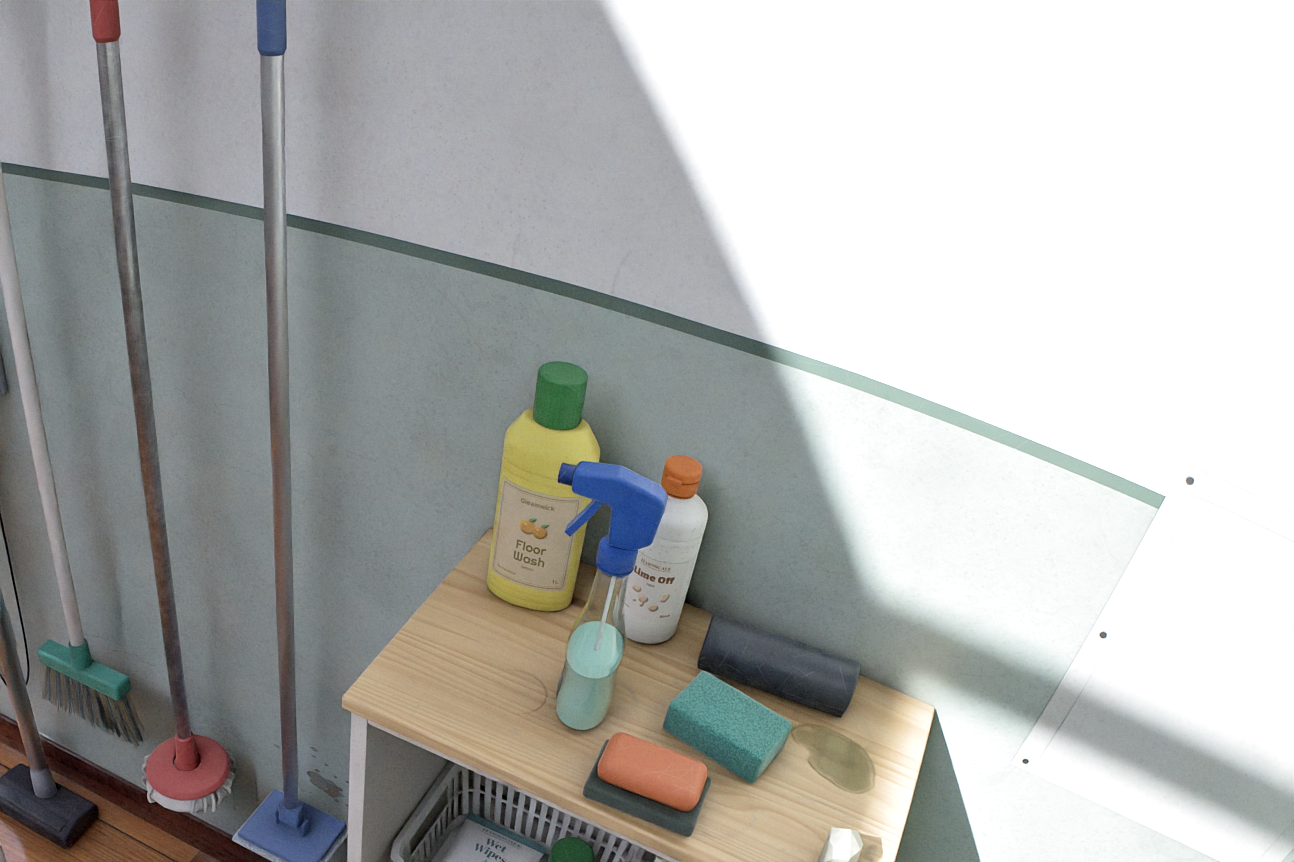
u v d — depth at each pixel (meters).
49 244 1.244
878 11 0.650
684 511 0.947
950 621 0.940
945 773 1.047
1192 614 0.789
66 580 1.528
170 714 1.780
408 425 1.149
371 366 1.123
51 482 1.409
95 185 1.147
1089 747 0.925
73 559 1.646
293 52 0.920
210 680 1.656
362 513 1.269
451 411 1.107
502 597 1.091
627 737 0.916
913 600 0.950
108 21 0.877
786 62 0.712
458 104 0.878
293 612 1.324
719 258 0.849
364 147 0.954
